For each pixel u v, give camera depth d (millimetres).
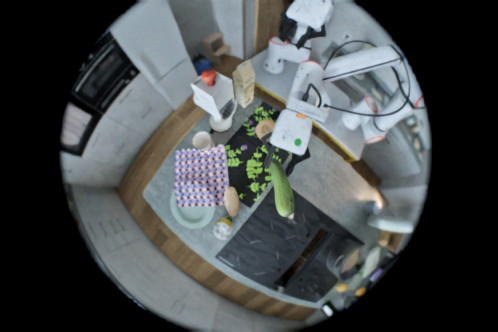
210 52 1739
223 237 422
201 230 514
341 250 411
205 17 1295
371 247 448
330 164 592
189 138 625
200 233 510
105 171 1036
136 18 411
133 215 1313
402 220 265
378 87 785
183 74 1343
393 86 675
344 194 551
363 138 631
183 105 1733
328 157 602
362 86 769
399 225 266
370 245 454
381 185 1294
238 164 592
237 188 565
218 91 331
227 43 1817
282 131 300
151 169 1491
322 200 547
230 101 427
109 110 787
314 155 604
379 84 802
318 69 253
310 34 202
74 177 571
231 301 1026
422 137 590
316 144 619
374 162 1292
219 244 498
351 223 507
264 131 605
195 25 1309
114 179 1232
